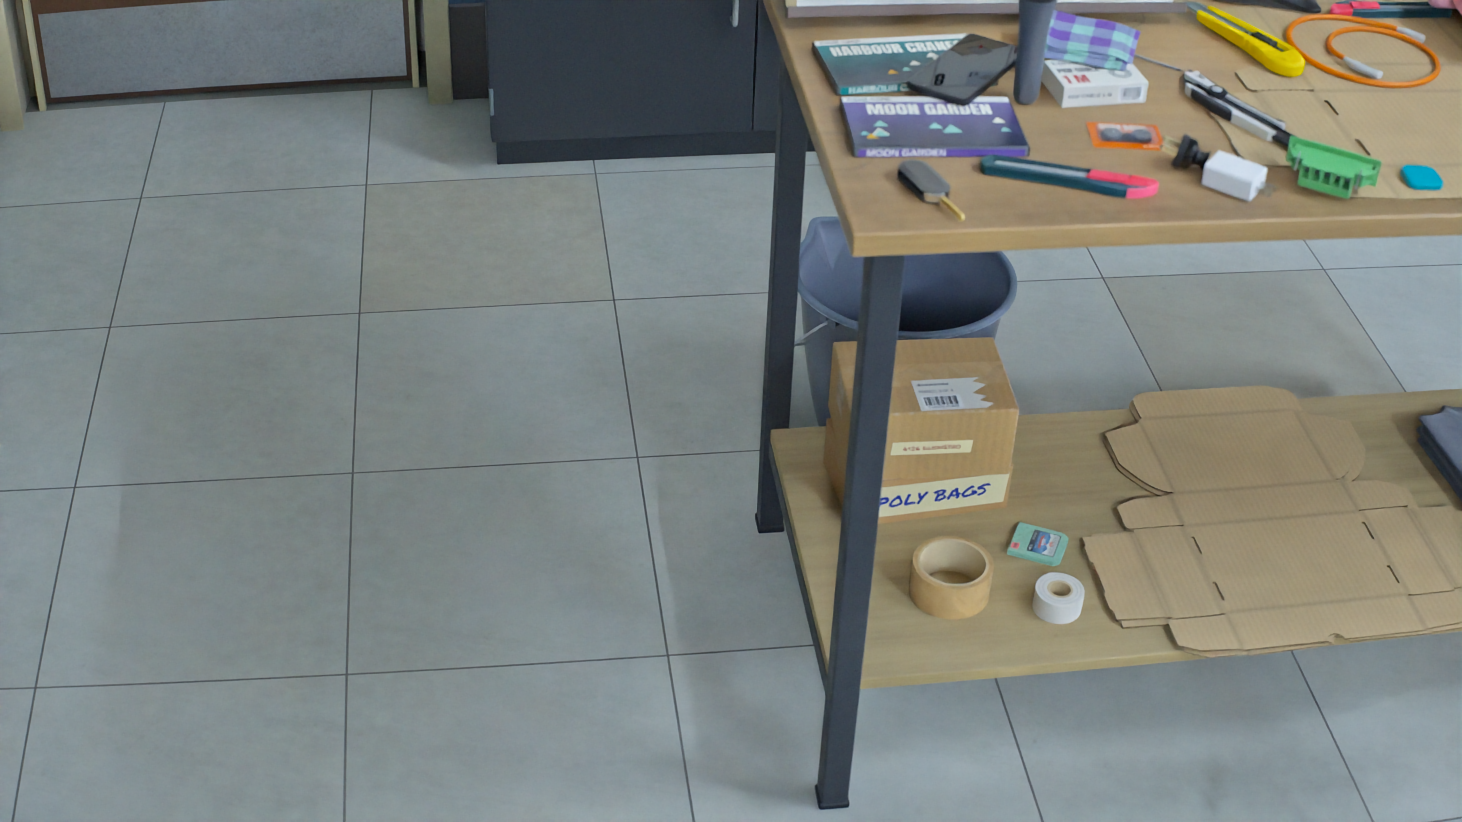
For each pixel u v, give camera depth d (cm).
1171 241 171.9
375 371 282.8
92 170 329.2
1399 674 236.7
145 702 225.9
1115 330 297.9
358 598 242.9
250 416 272.9
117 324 290.7
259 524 253.8
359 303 297.2
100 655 232.0
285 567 247.1
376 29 349.4
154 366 282.0
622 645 237.9
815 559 225.3
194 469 262.7
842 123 183.4
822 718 228.8
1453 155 183.5
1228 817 216.9
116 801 212.7
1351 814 217.3
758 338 292.9
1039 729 228.2
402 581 245.9
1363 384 288.5
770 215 322.2
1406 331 300.9
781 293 233.0
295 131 341.7
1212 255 317.2
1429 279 314.1
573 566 249.5
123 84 348.1
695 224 319.1
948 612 216.8
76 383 277.9
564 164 334.1
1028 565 225.5
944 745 225.7
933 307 276.2
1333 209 174.0
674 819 215.1
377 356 285.9
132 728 222.3
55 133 340.1
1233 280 311.1
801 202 225.4
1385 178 178.9
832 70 190.0
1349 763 224.0
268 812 213.0
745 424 275.3
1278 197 175.3
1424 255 320.4
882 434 184.2
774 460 243.0
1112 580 222.3
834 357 231.2
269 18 344.7
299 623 238.6
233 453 265.9
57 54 342.1
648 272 306.8
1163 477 238.3
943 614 217.2
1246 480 238.2
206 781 216.2
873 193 172.8
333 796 215.5
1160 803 218.7
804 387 283.0
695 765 222.0
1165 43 201.2
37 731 220.8
